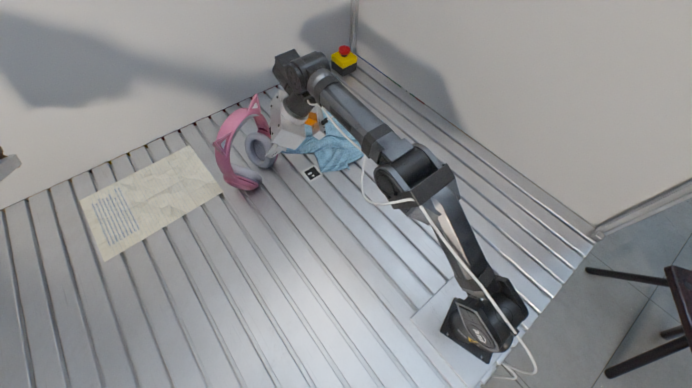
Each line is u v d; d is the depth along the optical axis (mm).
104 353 522
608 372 1157
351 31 986
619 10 459
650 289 1362
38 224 659
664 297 1343
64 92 601
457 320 512
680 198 510
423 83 873
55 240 639
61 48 550
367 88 961
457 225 390
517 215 696
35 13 498
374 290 592
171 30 647
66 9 519
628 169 566
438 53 773
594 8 481
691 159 485
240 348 530
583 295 1341
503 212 704
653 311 1308
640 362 1071
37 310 559
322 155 782
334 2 870
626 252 1463
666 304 1326
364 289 593
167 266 611
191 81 757
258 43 804
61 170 704
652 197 559
